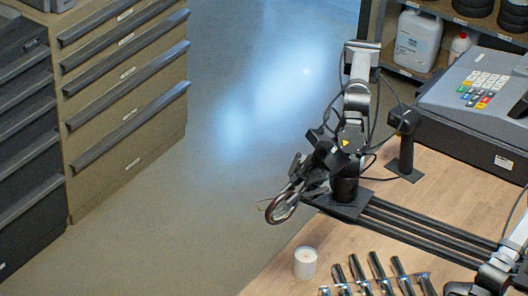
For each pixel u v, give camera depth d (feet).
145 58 12.233
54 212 11.876
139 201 12.783
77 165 11.720
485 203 8.509
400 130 8.447
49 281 11.610
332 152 7.014
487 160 8.744
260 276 7.706
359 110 6.997
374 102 14.752
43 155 11.239
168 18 12.278
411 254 7.974
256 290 7.588
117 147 12.494
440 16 13.808
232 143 13.822
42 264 11.821
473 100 8.780
